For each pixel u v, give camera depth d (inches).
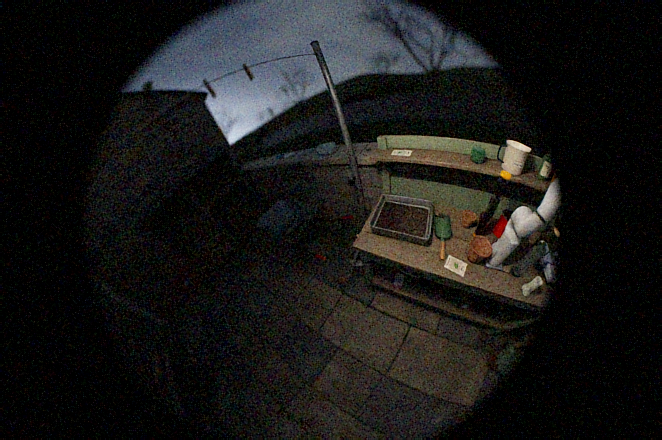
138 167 52.61
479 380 16.52
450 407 15.59
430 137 23.78
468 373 20.44
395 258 28.00
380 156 29.96
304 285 68.49
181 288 79.21
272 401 33.71
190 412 25.58
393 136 29.05
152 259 70.94
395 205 35.75
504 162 13.58
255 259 93.04
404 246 28.93
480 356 21.76
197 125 77.04
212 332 62.68
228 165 93.14
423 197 35.32
